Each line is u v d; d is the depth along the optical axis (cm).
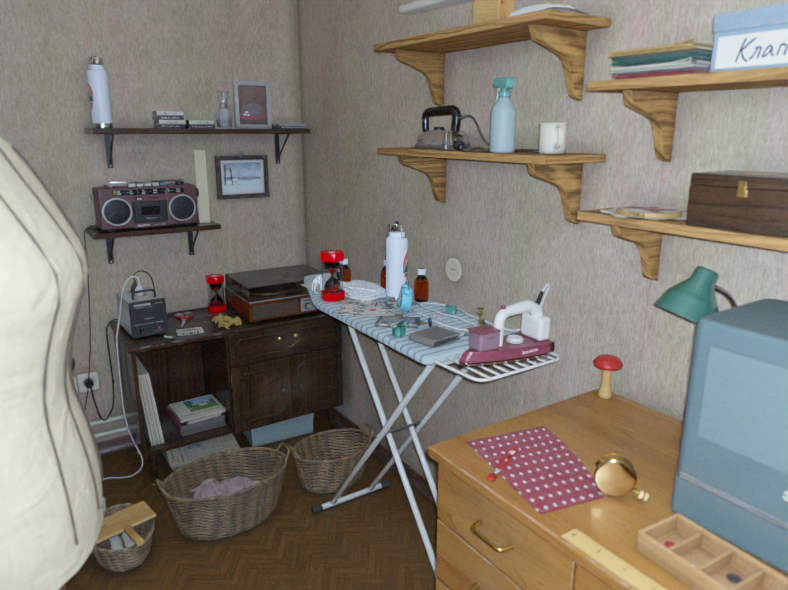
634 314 154.0
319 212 293.0
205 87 268.0
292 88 290.0
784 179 104.5
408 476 254.6
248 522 221.0
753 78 104.3
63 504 87.4
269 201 295.5
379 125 239.1
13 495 80.9
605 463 112.1
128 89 251.4
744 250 129.2
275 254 303.1
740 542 99.0
